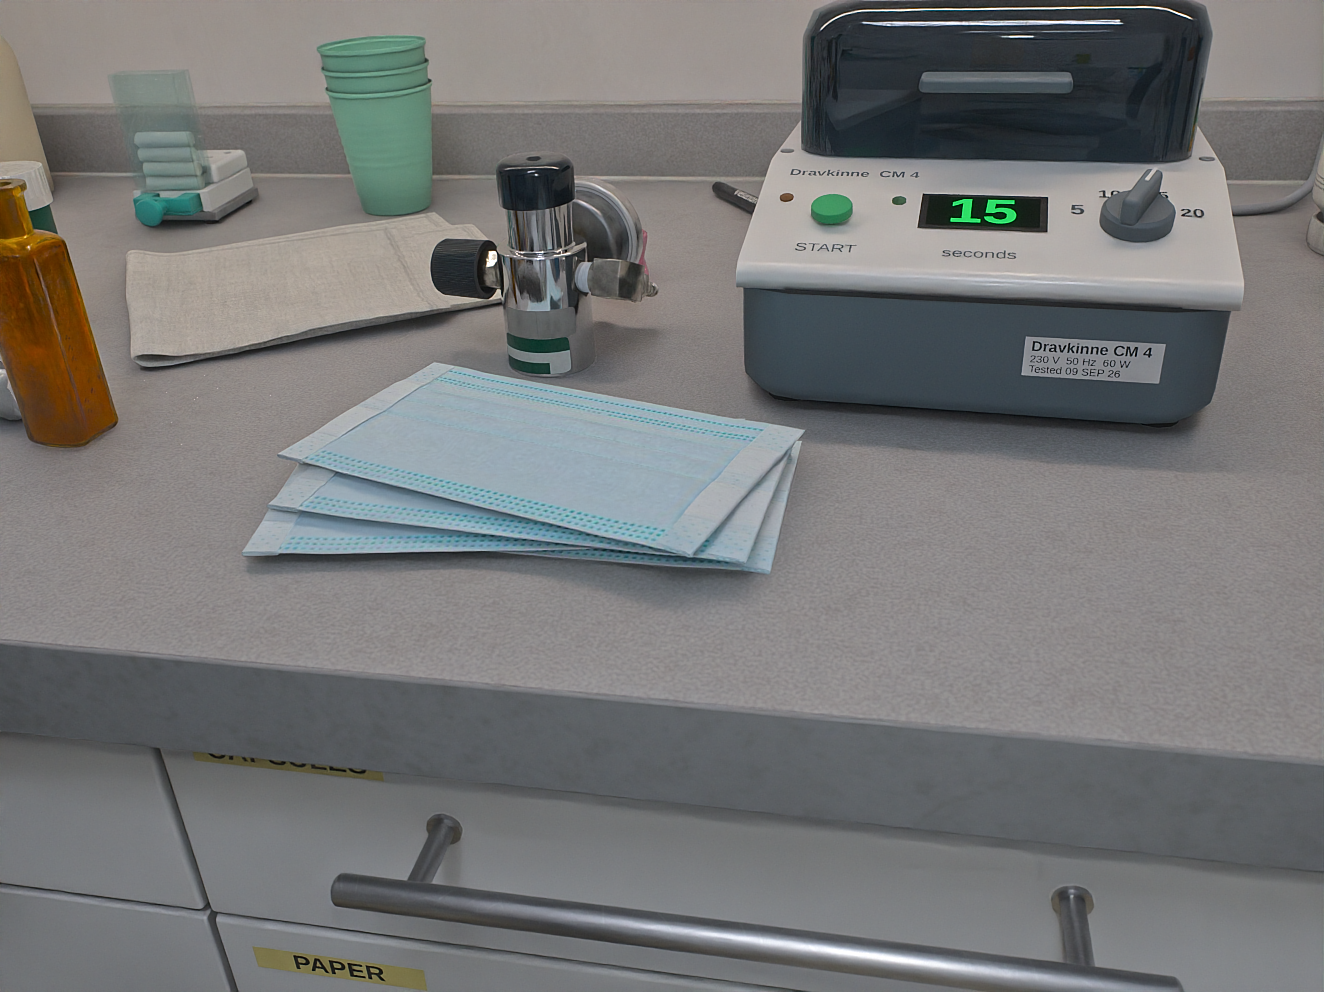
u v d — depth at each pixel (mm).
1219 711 316
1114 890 364
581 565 393
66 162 930
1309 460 437
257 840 430
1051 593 368
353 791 408
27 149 845
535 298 516
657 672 341
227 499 445
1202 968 373
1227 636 345
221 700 361
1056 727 313
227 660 355
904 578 379
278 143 888
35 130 857
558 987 439
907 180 493
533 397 478
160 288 655
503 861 411
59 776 434
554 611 370
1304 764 298
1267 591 364
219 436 494
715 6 801
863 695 328
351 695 350
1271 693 321
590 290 522
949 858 371
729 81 823
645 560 393
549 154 512
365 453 439
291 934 454
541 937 427
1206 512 407
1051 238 452
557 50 835
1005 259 445
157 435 498
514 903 370
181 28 879
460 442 440
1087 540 394
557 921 366
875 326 459
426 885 378
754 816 378
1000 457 449
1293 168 763
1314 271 619
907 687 330
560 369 533
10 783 442
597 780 347
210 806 426
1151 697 322
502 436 443
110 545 418
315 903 442
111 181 912
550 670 344
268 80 886
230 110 885
